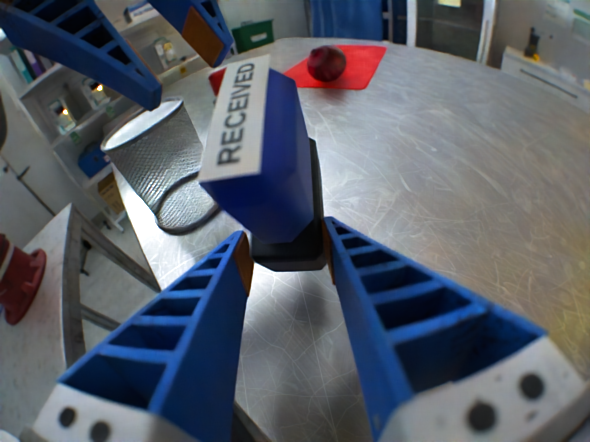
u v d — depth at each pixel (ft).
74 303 0.985
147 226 0.732
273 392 0.373
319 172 0.365
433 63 1.479
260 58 0.193
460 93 1.054
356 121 0.934
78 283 1.136
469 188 0.604
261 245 0.295
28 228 4.000
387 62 1.524
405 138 0.809
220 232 0.656
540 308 0.336
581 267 0.340
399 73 1.321
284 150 0.169
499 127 0.797
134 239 5.155
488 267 0.442
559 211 0.469
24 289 0.869
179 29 0.224
